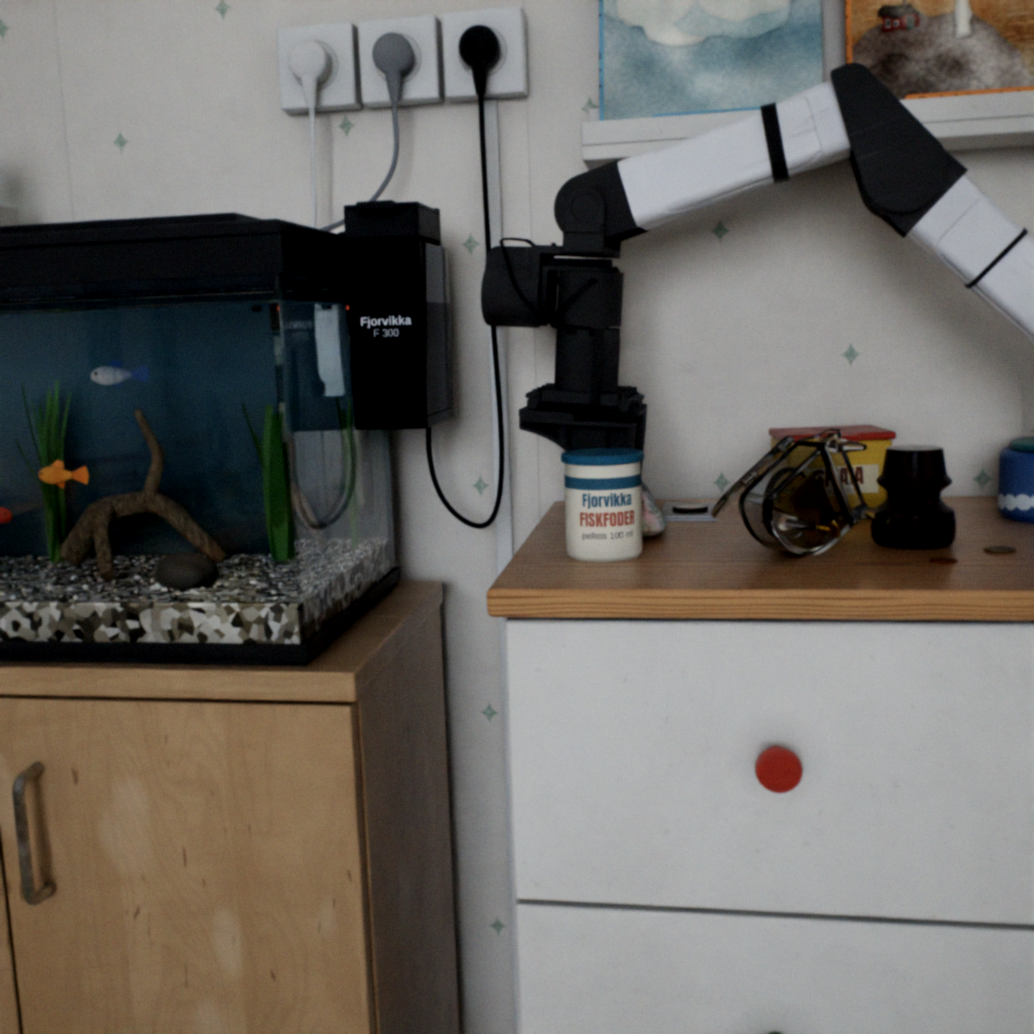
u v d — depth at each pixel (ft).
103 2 4.134
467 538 4.213
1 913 3.308
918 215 2.908
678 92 3.654
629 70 3.688
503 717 4.258
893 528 2.984
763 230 3.862
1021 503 3.306
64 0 4.158
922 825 2.658
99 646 3.149
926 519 2.950
